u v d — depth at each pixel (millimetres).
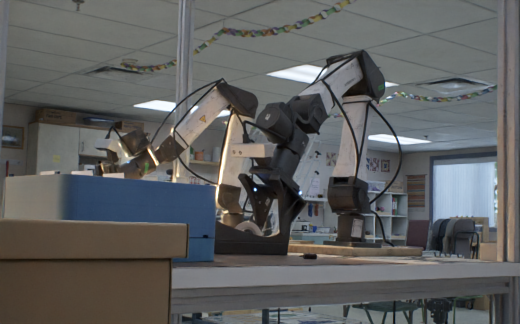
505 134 1435
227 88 1954
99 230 305
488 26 4696
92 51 5677
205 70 6259
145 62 6012
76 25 4938
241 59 5804
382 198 11989
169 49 5544
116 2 4402
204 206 1074
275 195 1454
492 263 1347
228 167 1960
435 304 3914
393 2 4246
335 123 9208
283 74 6354
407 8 4353
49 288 295
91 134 8594
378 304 5044
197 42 5314
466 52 5396
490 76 6189
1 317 282
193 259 1055
